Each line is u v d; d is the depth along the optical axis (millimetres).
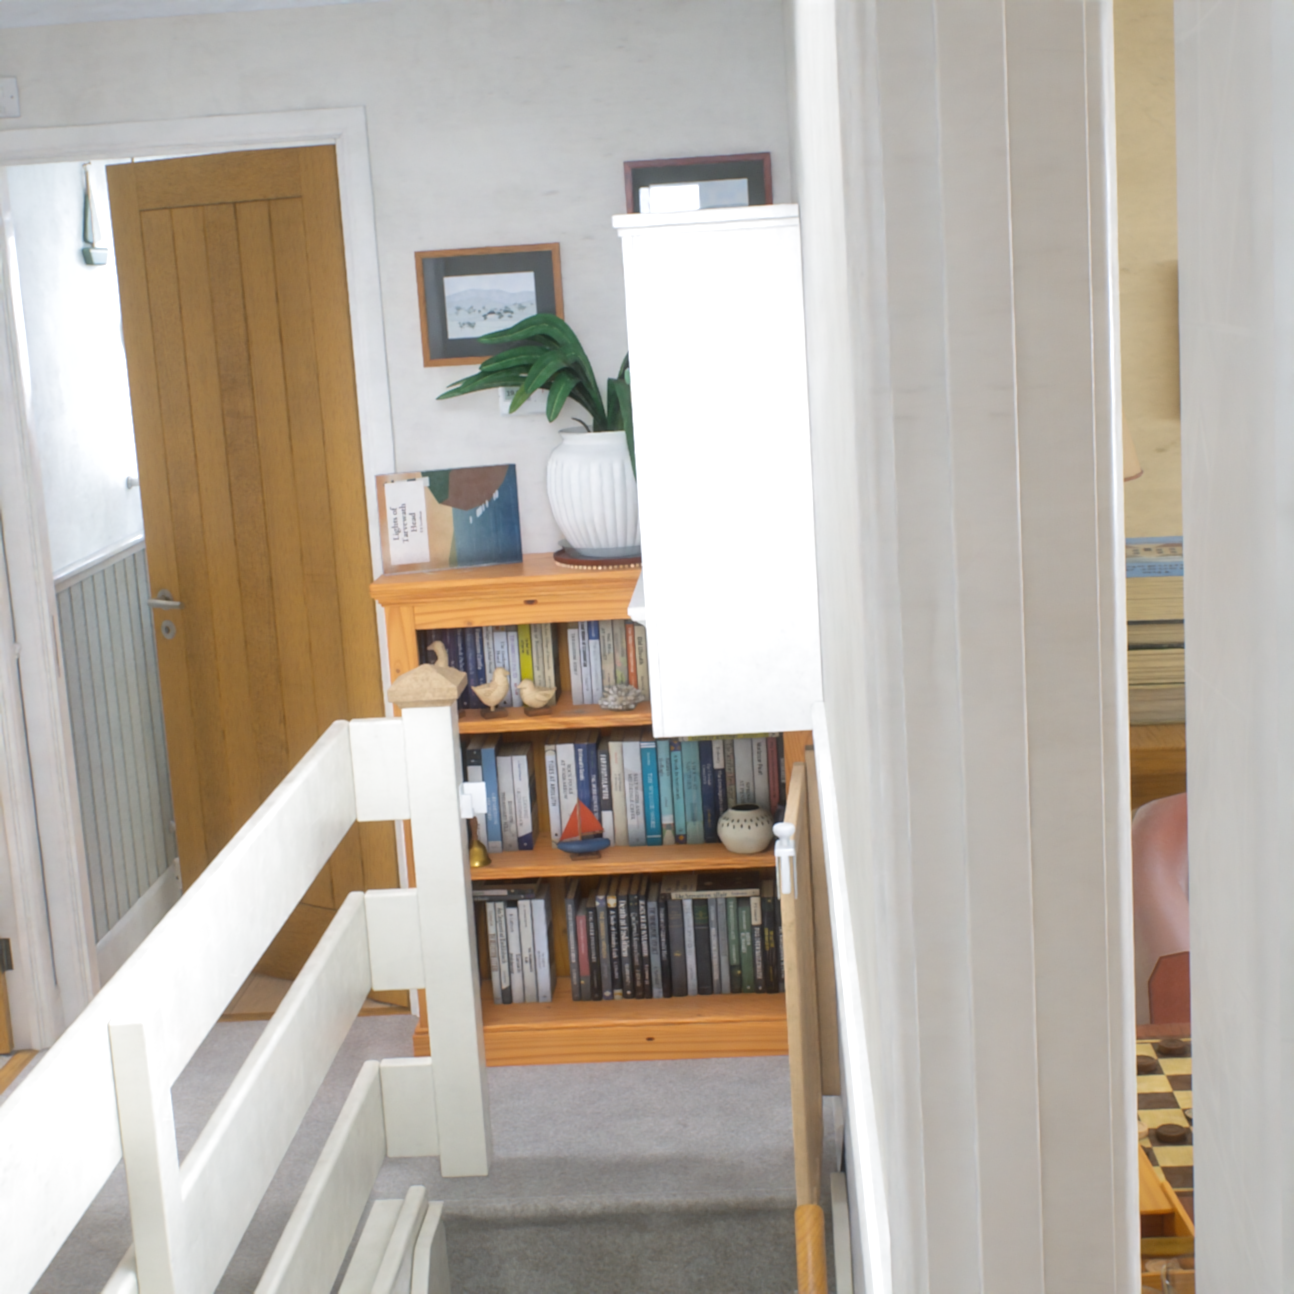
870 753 1152
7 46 4669
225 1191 3002
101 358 5660
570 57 4612
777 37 4582
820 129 2132
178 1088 4689
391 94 4646
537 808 4888
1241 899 203
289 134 4660
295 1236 3418
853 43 1066
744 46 4589
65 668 5221
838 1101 4097
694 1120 4347
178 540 5259
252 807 5278
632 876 4881
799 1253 3247
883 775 1137
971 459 1083
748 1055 4660
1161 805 3816
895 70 1061
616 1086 4546
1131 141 3812
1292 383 185
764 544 3729
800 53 2905
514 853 4750
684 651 3772
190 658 5314
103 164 5763
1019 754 1110
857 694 1889
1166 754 1413
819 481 3126
